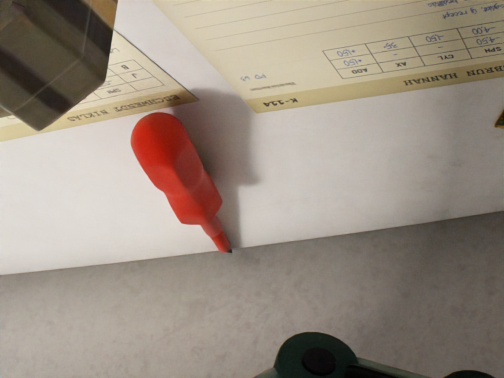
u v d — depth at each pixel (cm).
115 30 43.0
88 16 20.7
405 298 55.2
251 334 60.6
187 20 41.4
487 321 51.4
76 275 71.7
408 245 56.5
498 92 42.5
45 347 70.6
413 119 45.8
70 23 20.2
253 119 48.2
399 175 51.3
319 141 49.2
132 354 65.6
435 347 52.7
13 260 72.6
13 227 66.4
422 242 56.0
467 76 41.7
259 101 46.4
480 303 52.1
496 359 50.0
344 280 58.2
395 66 42.0
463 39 39.3
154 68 45.2
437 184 51.6
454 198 52.8
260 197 56.2
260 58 43.1
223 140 50.6
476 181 50.6
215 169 53.8
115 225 63.3
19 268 74.0
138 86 46.9
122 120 50.3
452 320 52.7
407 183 52.0
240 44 42.4
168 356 63.7
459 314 52.6
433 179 51.1
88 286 70.6
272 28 40.9
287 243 61.9
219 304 63.1
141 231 63.6
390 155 49.4
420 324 53.9
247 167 53.0
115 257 68.7
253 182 54.6
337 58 42.1
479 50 39.8
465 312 52.4
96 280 70.4
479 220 54.3
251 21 40.7
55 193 60.1
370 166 50.8
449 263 54.4
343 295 57.8
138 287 67.8
